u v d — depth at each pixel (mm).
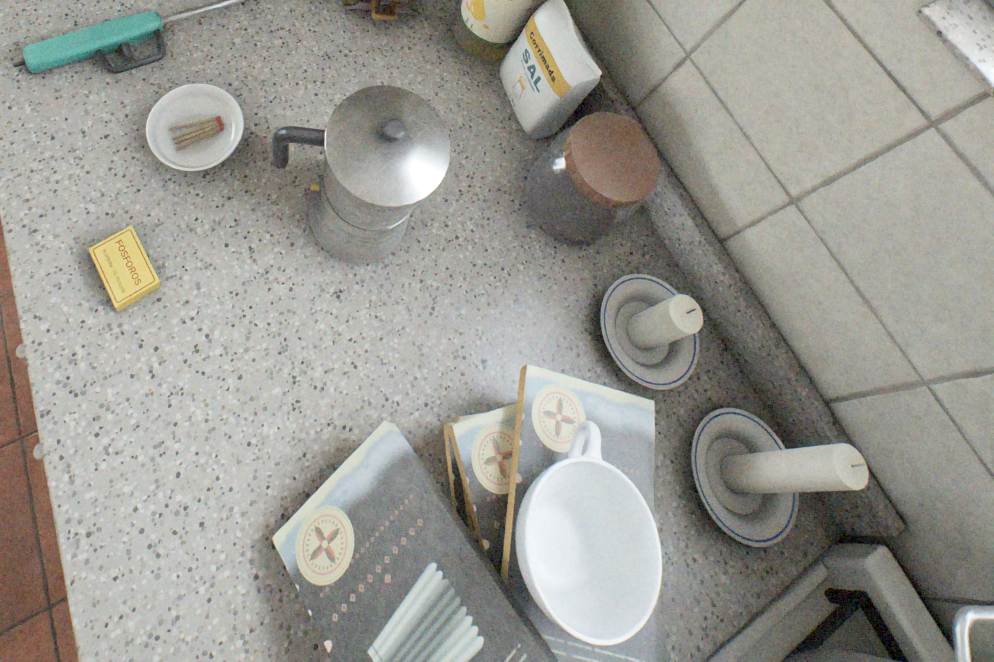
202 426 561
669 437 633
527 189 734
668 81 701
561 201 725
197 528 525
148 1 768
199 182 670
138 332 588
